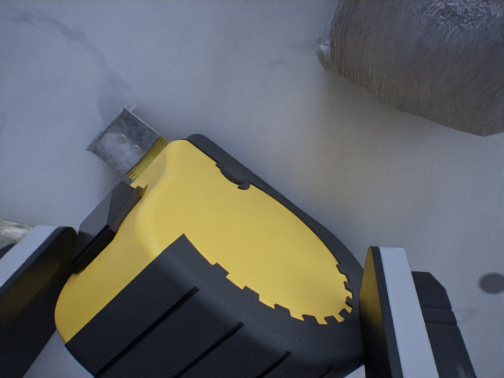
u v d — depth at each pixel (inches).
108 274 3.28
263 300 3.39
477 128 4.04
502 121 3.83
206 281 3.08
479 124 3.96
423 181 5.29
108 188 6.15
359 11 3.68
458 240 5.40
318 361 3.20
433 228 5.42
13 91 6.02
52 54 5.76
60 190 6.31
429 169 5.24
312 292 4.01
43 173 6.28
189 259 3.17
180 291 3.03
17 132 6.18
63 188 6.29
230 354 3.08
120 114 5.47
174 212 3.62
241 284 3.38
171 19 5.34
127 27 5.47
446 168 5.19
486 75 3.51
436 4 3.46
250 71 5.33
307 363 3.14
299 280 4.04
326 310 3.90
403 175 5.31
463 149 5.10
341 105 5.23
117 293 3.21
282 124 5.43
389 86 3.94
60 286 3.96
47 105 5.98
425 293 3.44
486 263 5.41
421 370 2.64
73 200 6.31
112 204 3.84
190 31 5.34
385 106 5.14
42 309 3.70
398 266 3.50
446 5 3.44
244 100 5.44
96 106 5.84
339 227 5.65
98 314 3.29
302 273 4.19
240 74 5.36
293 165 5.54
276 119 5.43
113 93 5.75
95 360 3.35
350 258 5.27
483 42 3.33
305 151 5.47
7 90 6.04
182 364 3.17
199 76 5.47
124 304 3.19
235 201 4.58
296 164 5.53
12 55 5.88
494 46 3.33
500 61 3.38
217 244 3.64
